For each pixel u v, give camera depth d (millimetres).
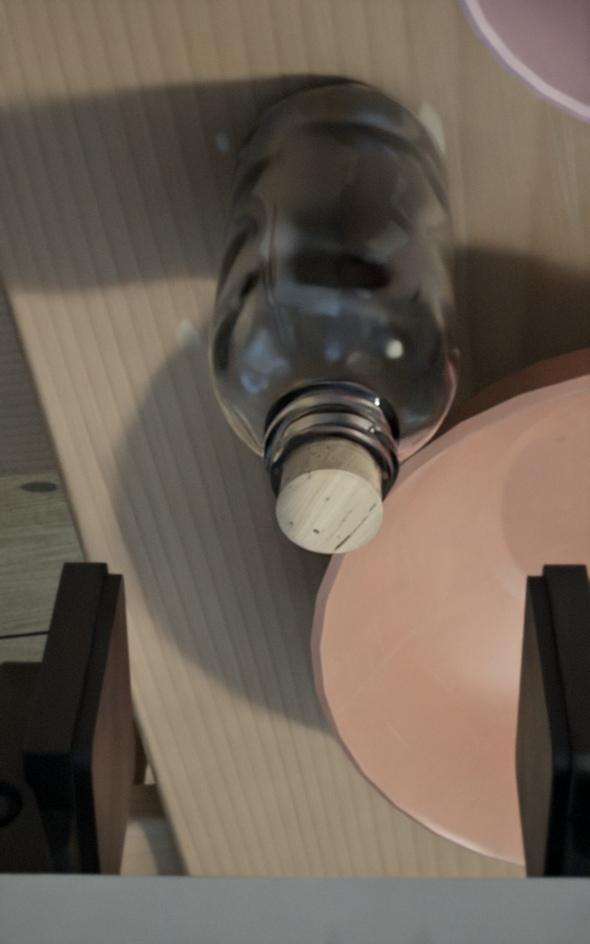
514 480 397
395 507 367
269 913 167
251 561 422
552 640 226
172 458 407
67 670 219
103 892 169
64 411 401
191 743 455
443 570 400
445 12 347
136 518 417
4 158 368
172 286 383
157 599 430
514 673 413
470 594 406
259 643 436
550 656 223
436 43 351
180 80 357
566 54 273
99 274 382
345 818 468
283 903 168
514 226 372
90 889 170
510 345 388
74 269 382
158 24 351
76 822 212
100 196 372
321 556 421
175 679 443
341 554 355
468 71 354
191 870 481
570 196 368
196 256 379
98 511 416
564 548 407
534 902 168
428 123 360
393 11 347
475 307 383
